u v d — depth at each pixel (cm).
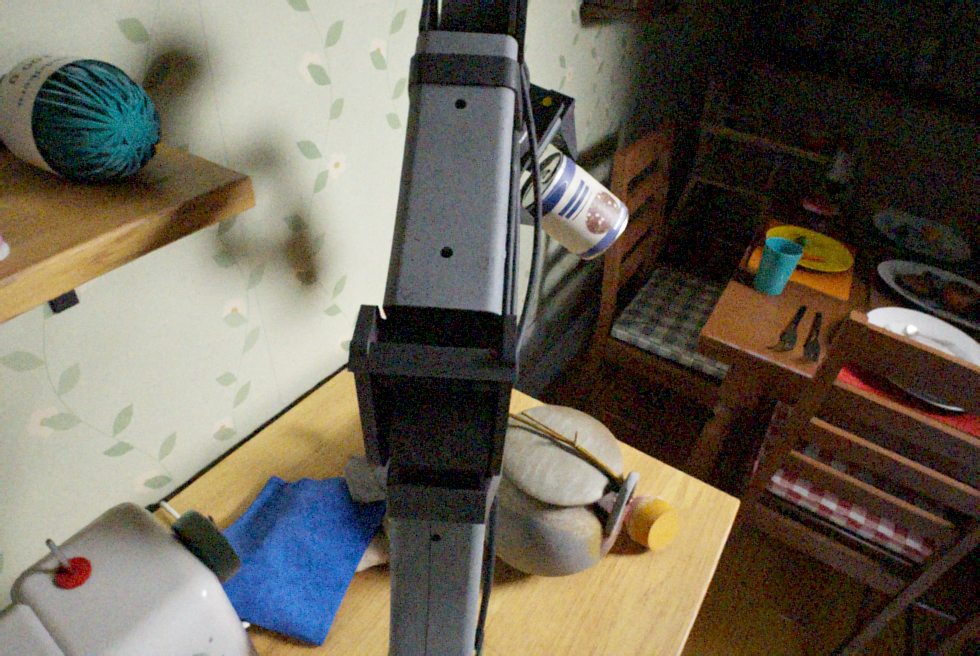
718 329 101.3
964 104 218.5
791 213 143.6
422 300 27.1
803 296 111.7
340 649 56.0
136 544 35.7
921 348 70.8
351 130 73.8
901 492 103.3
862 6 243.1
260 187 65.2
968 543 81.5
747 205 286.5
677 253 274.8
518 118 34.4
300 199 71.1
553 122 49.2
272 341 76.8
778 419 118.9
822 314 106.2
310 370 86.2
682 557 66.0
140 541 35.9
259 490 71.0
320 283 80.4
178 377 65.7
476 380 27.5
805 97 245.2
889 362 74.9
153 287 58.4
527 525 54.9
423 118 30.5
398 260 28.0
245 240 66.4
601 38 126.5
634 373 202.8
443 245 28.3
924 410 85.2
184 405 68.1
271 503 68.4
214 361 69.5
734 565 143.4
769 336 100.3
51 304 49.6
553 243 151.3
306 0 59.9
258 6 55.4
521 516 55.2
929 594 135.1
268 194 66.6
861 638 104.5
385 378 27.6
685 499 72.8
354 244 83.3
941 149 221.8
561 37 110.9
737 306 107.5
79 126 31.0
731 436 116.9
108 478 62.1
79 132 31.3
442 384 28.9
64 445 55.9
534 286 41.4
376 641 56.9
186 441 70.5
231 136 59.3
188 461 72.0
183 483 72.7
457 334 28.2
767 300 109.7
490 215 29.0
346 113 71.8
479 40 31.3
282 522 62.0
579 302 193.9
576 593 62.1
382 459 32.6
